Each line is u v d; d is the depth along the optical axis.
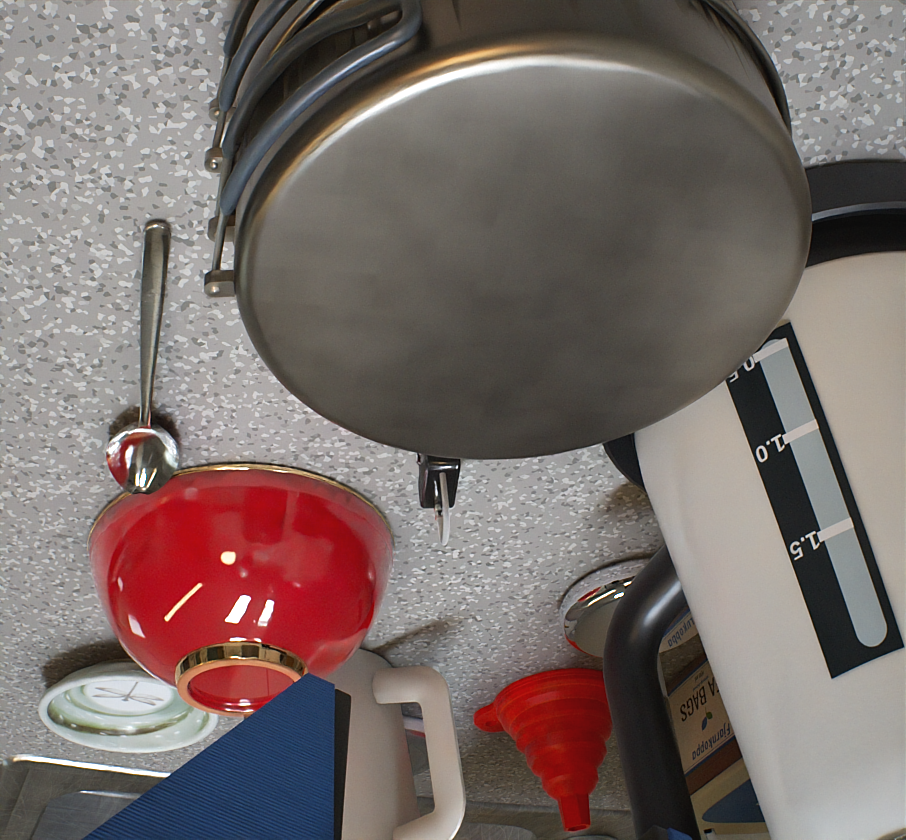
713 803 0.632
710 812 0.644
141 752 0.642
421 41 0.228
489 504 0.522
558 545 0.554
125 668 0.578
